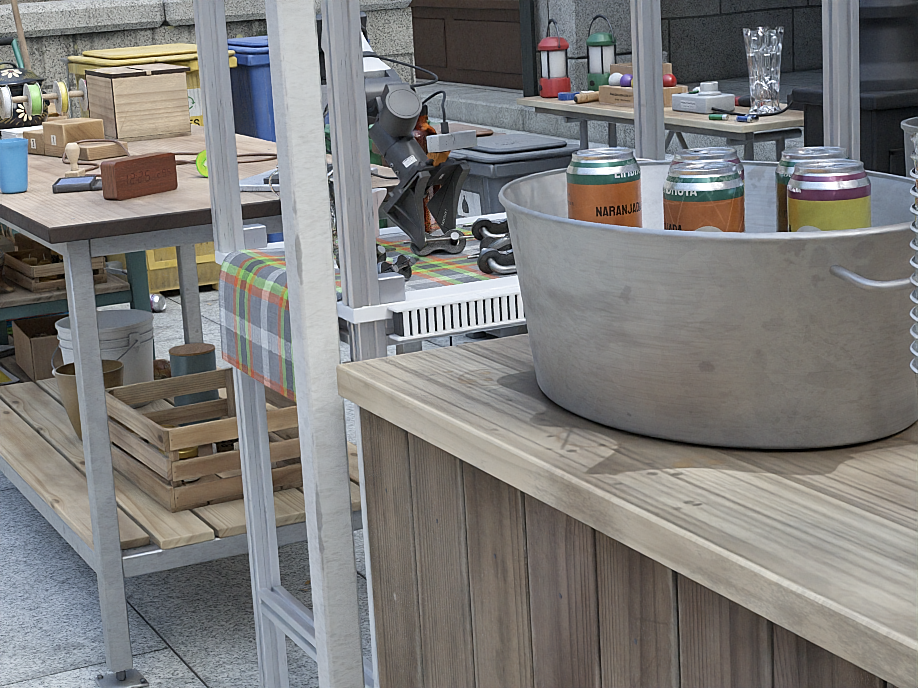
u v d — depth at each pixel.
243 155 3.870
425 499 1.720
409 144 2.832
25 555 4.045
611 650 1.430
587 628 1.461
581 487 1.389
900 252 1.388
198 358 3.967
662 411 1.473
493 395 1.666
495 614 1.616
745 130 4.336
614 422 1.520
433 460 1.689
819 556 1.205
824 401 1.417
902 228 1.374
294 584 3.765
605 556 1.416
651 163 1.809
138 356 4.196
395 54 9.156
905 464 1.390
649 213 1.809
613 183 1.603
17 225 3.247
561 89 5.266
